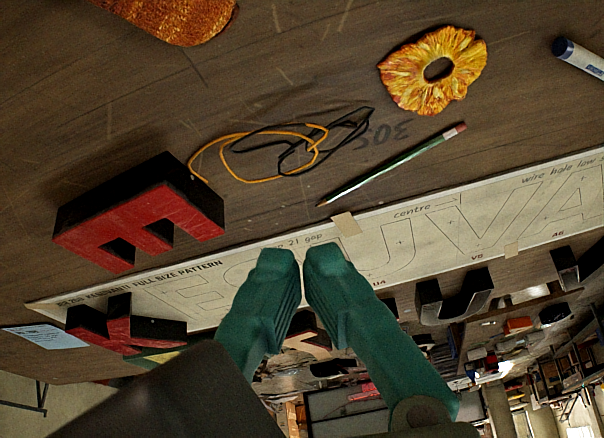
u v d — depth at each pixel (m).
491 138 0.395
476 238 0.566
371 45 0.291
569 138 0.407
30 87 0.274
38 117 0.299
